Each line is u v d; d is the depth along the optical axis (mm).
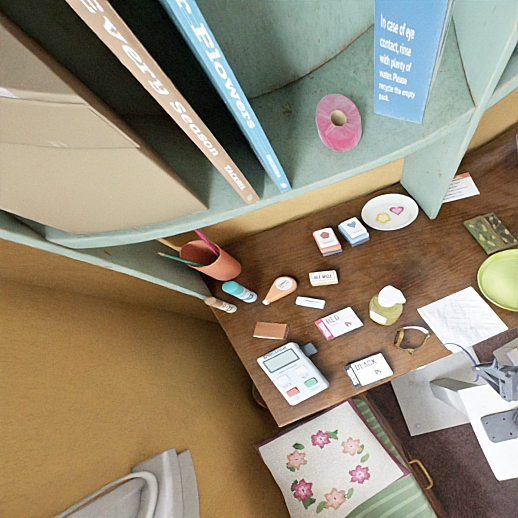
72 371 615
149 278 487
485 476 1255
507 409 610
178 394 764
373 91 451
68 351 635
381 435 868
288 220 744
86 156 331
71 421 573
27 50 305
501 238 690
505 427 592
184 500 637
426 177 619
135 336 769
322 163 429
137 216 385
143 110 432
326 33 444
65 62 407
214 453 760
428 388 1331
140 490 587
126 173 344
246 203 412
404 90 417
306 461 741
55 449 549
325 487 720
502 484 1250
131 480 576
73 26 395
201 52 291
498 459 587
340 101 426
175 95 299
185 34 297
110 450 588
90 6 272
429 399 1319
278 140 435
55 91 301
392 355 630
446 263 685
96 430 587
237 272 664
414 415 1302
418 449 1278
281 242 698
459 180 741
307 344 620
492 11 419
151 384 712
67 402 583
